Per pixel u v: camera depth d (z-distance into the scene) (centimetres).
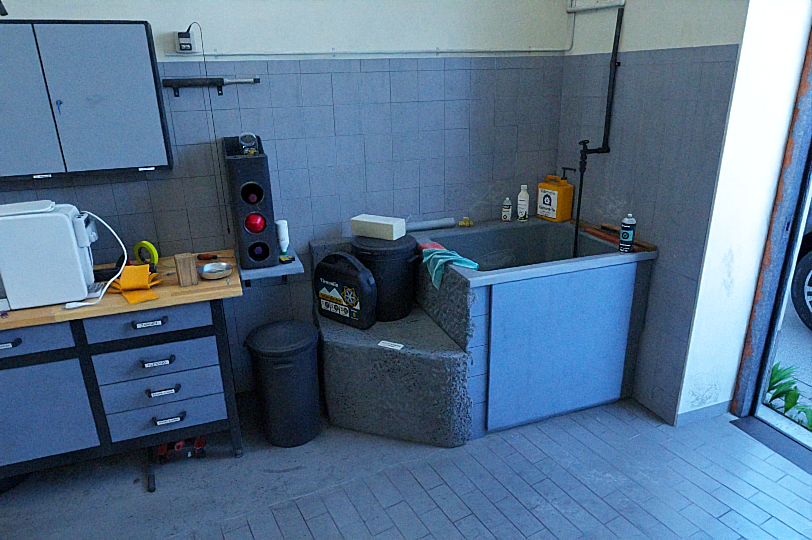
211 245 273.9
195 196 264.1
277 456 252.0
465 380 244.5
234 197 230.8
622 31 263.5
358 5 262.4
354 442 260.3
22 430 214.8
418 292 289.0
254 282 287.3
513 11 289.2
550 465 241.8
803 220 249.5
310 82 265.4
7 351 204.0
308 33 258.9
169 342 223.5
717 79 217.8
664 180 250.3
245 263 240.8
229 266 241.5
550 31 299.7
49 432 218.6
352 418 265.9
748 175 229.1
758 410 270.0
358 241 269.4
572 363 263.2
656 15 243.0
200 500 226.8
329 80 268.0
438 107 291.1
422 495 226.5
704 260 236.5
